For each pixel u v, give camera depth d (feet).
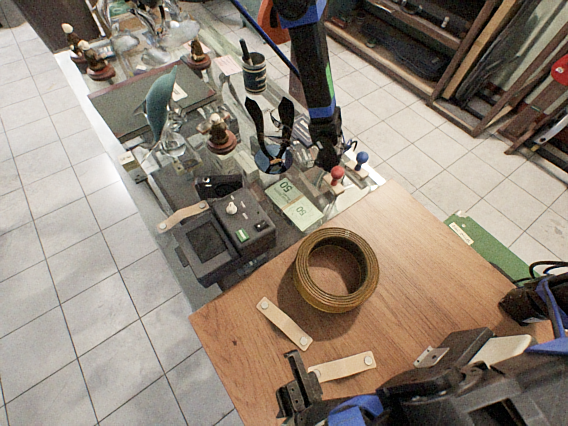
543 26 5.852
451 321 1.623
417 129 6.692
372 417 0.663
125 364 3.995
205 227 1.632
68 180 5.619
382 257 1.816
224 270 1.597
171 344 4.145
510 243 5.184
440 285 1.731
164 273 4.695
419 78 7.207
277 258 1.791
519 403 0.479
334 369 1.453
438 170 6.047
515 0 4.987
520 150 6.433
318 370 1.460
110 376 3.914
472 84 6.368
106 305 4.403
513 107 6.915
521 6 5.333
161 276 4.667
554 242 5.222
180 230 1.622
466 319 1.631
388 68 7.506
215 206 1.629
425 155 6.263
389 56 7.691
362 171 2.113
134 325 4.265
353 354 1.518
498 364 0.603
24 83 7.135
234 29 8.799
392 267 1.783
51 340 4.125
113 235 5.026
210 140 2.146
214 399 3.813
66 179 5.630
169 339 4.179
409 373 0.676
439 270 1.782
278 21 4.463
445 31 6.074
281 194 2.024
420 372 0.643
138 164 1.946
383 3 6.667
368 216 1.974
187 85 2.543
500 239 5.221
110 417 3.678
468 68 6.076
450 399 0.511
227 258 1.542
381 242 1.872
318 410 0.876
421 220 1.970
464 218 2.738
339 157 2.055
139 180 2.040
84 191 5.495
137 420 3.670
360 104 7.105
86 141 6.176
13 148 6.008
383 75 7.777
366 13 8.923
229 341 1.533
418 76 7.251
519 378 0.507
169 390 3.850
